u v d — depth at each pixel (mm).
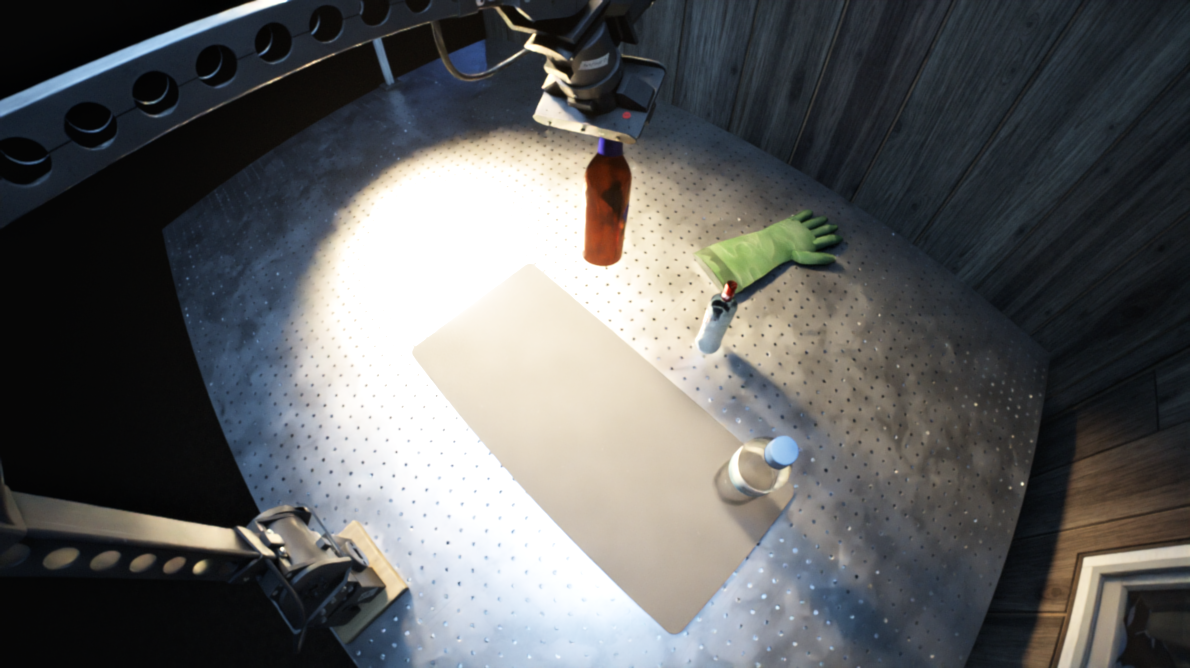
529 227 798
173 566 210
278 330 665
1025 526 699
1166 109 362
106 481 1247
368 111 1040
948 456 577
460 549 507
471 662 434
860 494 552
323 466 550
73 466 1254
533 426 596
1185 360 485
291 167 916
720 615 473
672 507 543
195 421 1443
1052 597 512
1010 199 650
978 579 473
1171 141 377
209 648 1000
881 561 500
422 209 820
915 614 457
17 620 882
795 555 511
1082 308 639
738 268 733
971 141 647
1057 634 454
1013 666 489
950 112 643
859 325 703
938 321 715
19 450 1247
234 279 726
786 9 735
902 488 554
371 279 726
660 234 792
